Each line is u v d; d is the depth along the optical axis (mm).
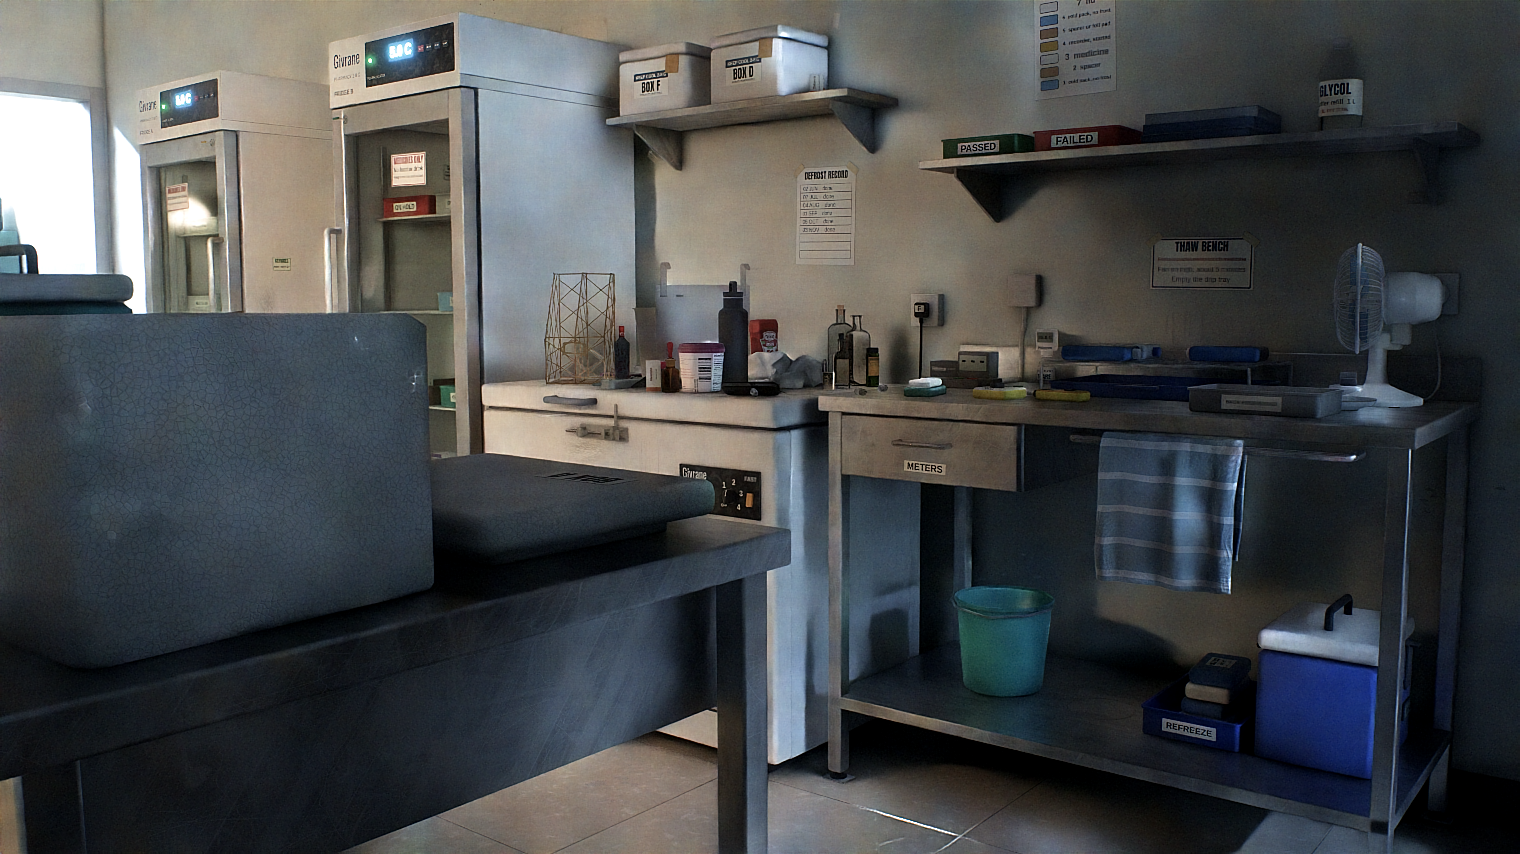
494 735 986
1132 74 2918
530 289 3555
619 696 1095
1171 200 2885
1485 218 2483
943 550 3339
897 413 2636
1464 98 2489
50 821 672
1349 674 2289
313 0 4972
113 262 6241
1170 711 2510
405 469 898
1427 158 2436
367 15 4752
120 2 6010
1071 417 2391
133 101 5990
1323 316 2694
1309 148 2558
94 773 741
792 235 3572
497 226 3449
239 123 4149
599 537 1093
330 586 850
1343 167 2645
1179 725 2501
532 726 1017
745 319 3077
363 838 894
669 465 2952
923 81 3269
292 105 4298
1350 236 2647
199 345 763
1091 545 3074
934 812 2659
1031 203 3105
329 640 795
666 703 1144
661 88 3535
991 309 3197
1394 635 2077
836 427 2764
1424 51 2528
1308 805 2185
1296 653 2353
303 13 5022
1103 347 2693
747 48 3331
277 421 811
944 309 3282
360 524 868
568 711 1048
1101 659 3079
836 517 2782
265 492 806
